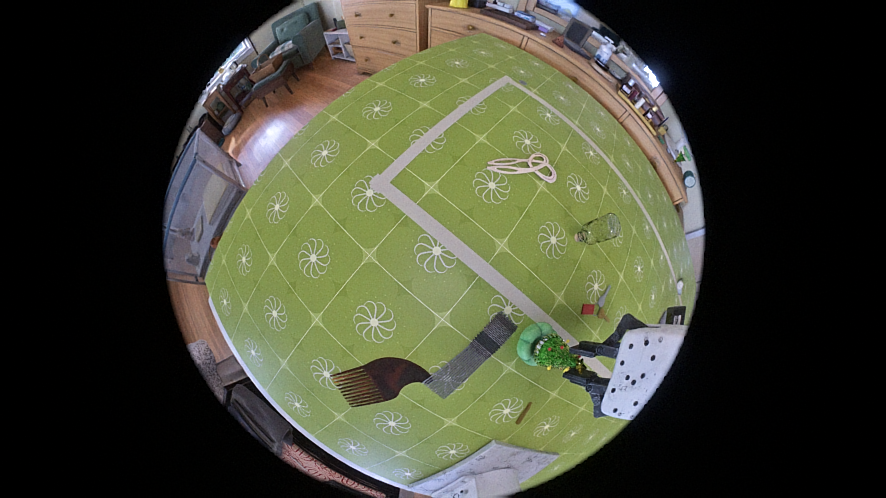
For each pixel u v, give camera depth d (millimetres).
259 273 275
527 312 278
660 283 287
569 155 347
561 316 276
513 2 479
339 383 242
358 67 1315
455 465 192
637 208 332
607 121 401
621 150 374
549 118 370
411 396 243
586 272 293
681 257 309
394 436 219
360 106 358
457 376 249
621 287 287
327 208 305
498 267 292
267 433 313
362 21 743
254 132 1255
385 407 236
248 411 336
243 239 287
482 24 507
